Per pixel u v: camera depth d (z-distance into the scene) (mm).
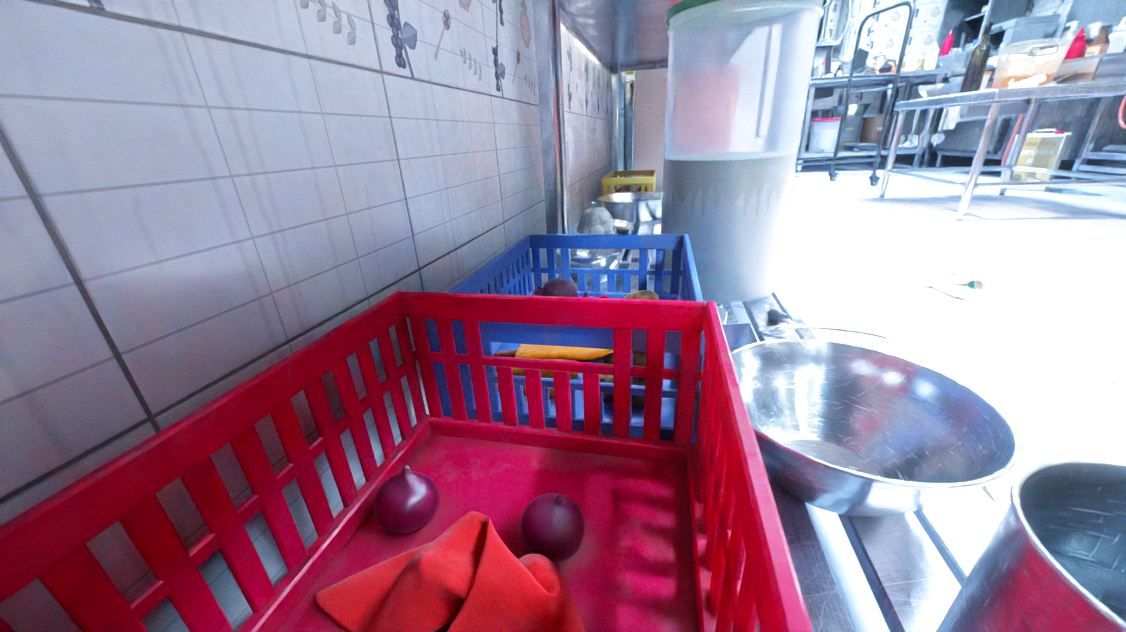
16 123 243
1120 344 936
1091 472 193
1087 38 2853
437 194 699
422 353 491
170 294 323
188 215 333
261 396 304
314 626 322
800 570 355
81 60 268
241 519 297
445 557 300
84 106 271
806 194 3189
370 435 561
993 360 902
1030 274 1369
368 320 413
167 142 317
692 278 581
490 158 905
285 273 422
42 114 253
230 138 362
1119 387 793
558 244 896
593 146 2198
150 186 307
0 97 236
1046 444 667
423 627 286
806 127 4386
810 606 329
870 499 329
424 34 641
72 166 266
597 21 1467
